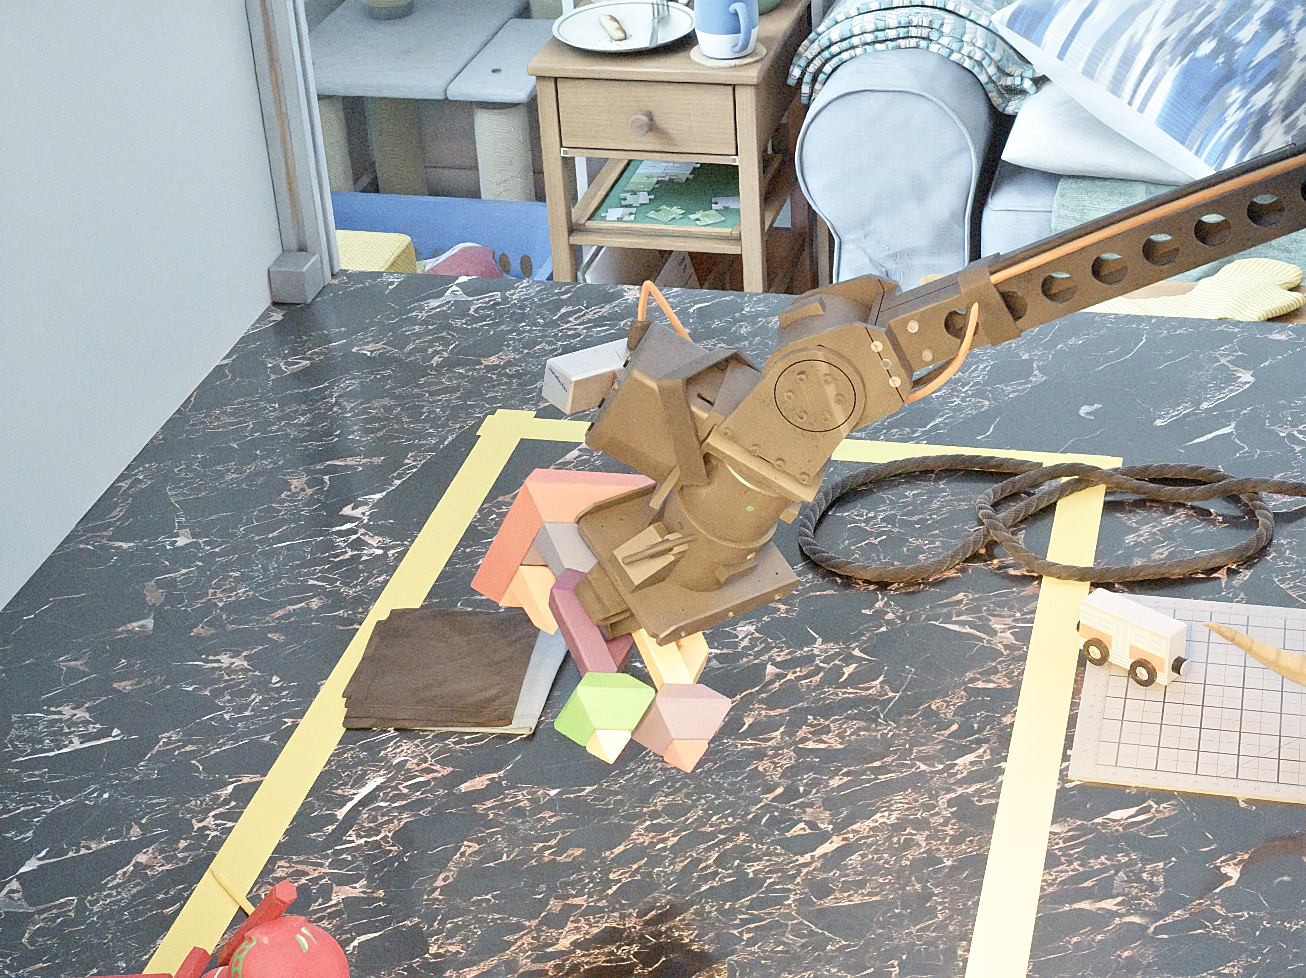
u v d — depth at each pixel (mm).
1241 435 1881
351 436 1968
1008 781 1513
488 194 3691
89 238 1853
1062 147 2990
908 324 1208
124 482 1923
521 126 3640
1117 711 1567
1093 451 1873
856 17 3128
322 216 2204
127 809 1543
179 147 1993
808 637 1670
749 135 3109
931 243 3092
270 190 2182
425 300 2188
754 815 1499
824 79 3136
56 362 1817
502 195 3682
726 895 1433
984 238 3071
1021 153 2997
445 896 1448
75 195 1826
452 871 1469
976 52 3108
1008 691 1599
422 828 1508
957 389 1976
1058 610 1680
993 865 1443
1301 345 2008
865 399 1219
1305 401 1923
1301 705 1560
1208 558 1708
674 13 3233
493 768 1558
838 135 3052
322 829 1513
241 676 1669
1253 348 2008
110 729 1623
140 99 1918
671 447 1260
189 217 2022
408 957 1402
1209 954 1363
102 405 1895
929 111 3008
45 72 1767
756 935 1400
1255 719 1550
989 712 1579
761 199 3163
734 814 1501
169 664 1688
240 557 1810
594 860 1470
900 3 3129
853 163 3066
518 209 3581
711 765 1547
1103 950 1371
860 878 1440
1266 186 1134
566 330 2116
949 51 3092
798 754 1552
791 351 1214
